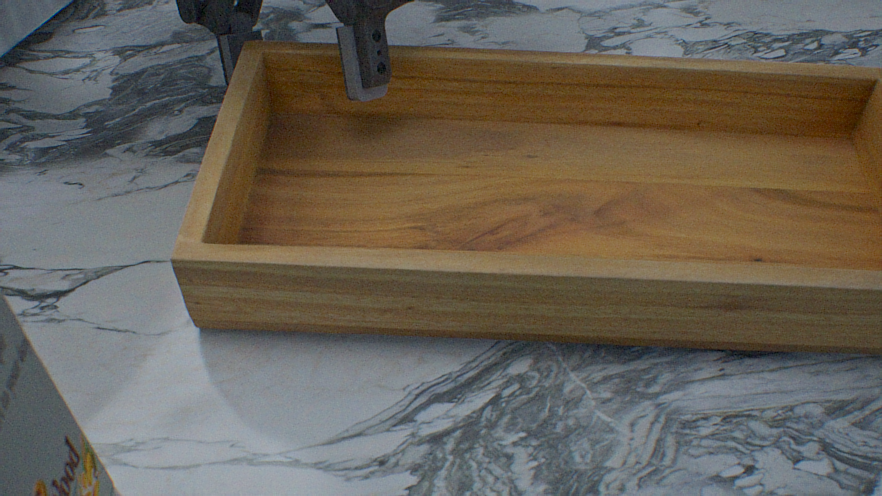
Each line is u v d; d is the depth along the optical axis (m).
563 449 0.356
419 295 0.364
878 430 0.363
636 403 0.371
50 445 0.282
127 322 0.394
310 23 0.551
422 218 0.425
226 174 0.392
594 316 0.370
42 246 0.423
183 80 0.511
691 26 0.557
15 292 0.404
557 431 0.361
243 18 0.473
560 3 0.571
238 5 0.479
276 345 0.388
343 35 0.424
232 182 0.402
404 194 0.436
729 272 0.352
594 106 0.463
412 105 0.468
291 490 0.342
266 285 0.363
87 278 0.411
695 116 0.465
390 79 0.440
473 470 0.349
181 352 0.384
